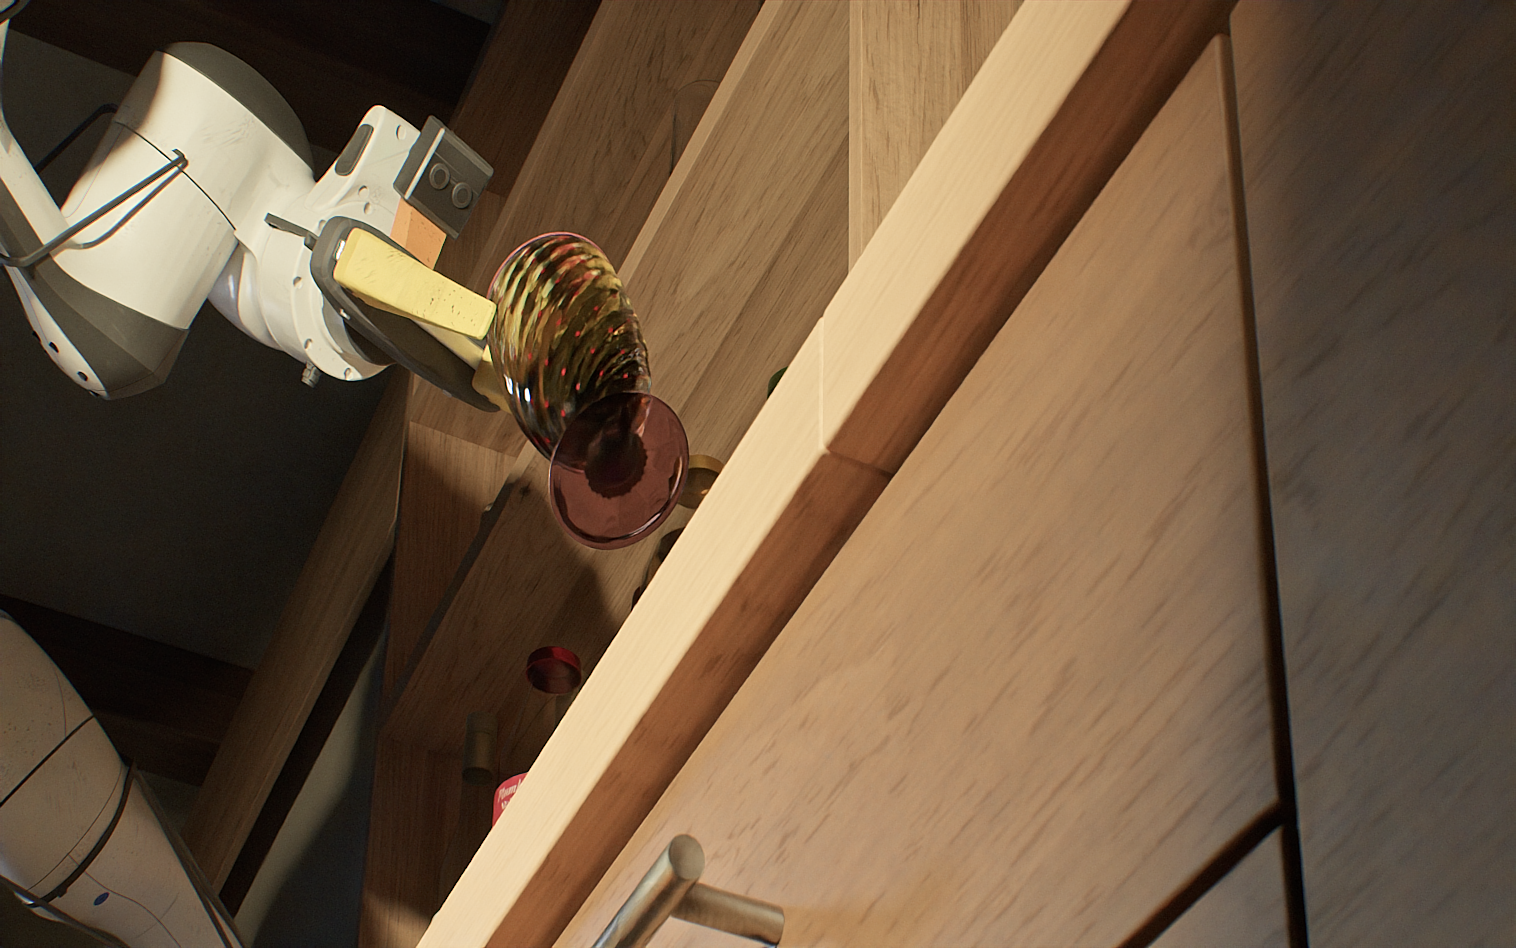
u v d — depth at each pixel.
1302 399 0.529
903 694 0.688
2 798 1.784
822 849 0.718
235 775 3.855
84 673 4.202
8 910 4.992
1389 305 0.506
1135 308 0.608
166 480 3.965
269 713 3.694
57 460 3.934
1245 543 0.539
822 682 0.743
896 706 0.690
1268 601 0.528
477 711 2.377
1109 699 0.580
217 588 4.174
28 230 1.448
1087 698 0.590
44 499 4.009
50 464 3.942
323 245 1.422
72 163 3.453
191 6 3.048
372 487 3.330
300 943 3.519
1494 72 0.489
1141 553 0.580
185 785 4.631
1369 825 0.476
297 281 1.505
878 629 0.713
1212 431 0.561
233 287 1.573
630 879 0.868
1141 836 0.554
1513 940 0.431
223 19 3.062
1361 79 0.533
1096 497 0.606
